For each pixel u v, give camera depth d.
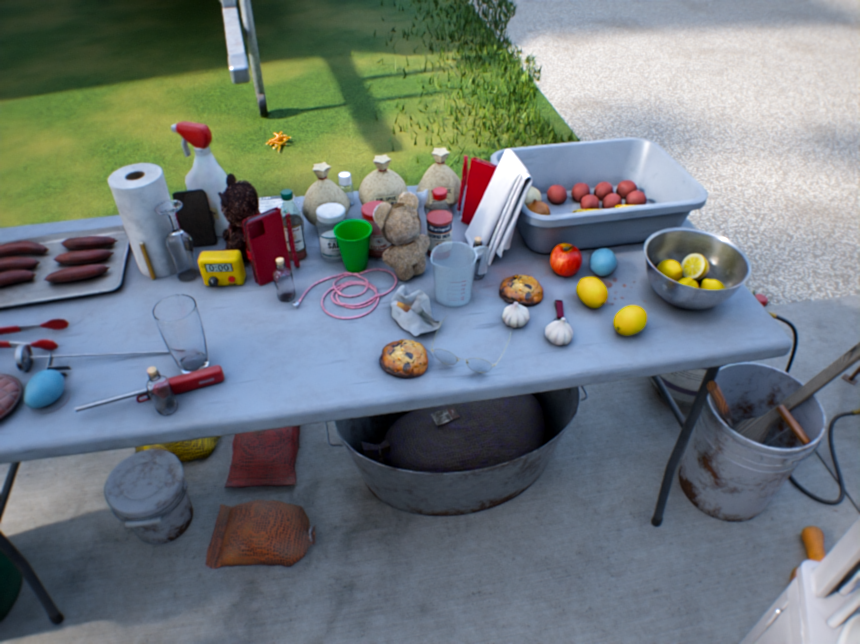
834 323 2.421
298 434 1.987
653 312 1.340
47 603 1.513
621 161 1.689
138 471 1.684
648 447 1.984
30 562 1.682
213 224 1.492
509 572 1.679
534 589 1.643
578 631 1.560
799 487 1.856
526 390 1.212
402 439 1.806
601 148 1.657
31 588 1.476
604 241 1.487
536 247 1.472
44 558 1.692
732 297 1.378
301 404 1.149
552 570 1.682
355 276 1.431
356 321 1.318
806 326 2.407
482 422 1.786
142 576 1.661
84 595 1.617
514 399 1.856
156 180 1.305
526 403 1.863
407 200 1.371
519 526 1.781
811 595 1.127
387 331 1.295
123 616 1.579
